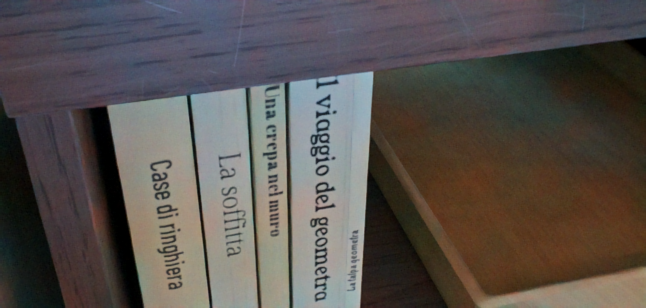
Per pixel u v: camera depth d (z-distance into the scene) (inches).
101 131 14.86
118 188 17.96
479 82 24.66
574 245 18.08
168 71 8.69
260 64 8.90
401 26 9.03
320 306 14.89
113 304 11.79
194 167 13.53
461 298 15.80
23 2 7.86
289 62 8.97
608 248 17.97
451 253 16.23
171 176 12.37
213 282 14.15
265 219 13.33
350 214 14.07
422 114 23.11
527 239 18.30
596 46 25.44
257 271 14.41
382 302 16.95
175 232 13.05
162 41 8.46
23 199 19.49
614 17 9.64
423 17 9.02
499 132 22.19
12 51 8.14
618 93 23.89
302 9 8.61
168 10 8.26
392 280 17.51
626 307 16.15
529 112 23.07
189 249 13.41
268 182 12.86
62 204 10.37
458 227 18.72
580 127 22.32
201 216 13.58
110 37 8.29
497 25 9.32
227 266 13.96
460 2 9.02
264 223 13.38
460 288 15.77
